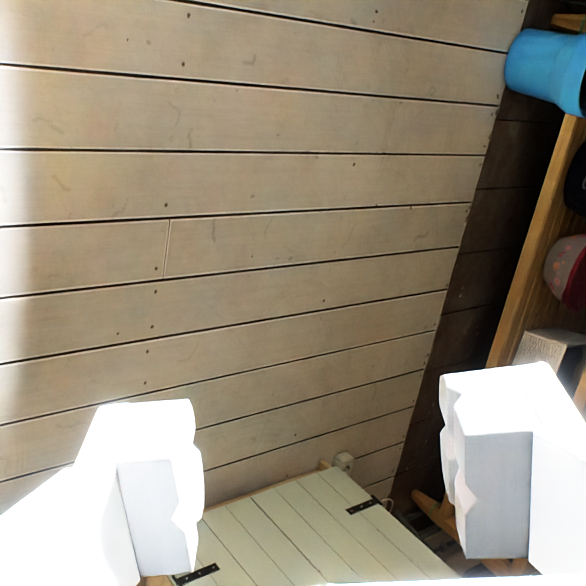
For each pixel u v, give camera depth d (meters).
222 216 1.702
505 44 2.083
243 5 1.514
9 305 1.459
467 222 2.318
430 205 2.167
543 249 2.307
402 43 1.834
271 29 1.579
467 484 0.091
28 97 1.319
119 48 1.387
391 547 1.993
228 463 2.073
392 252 2.145
